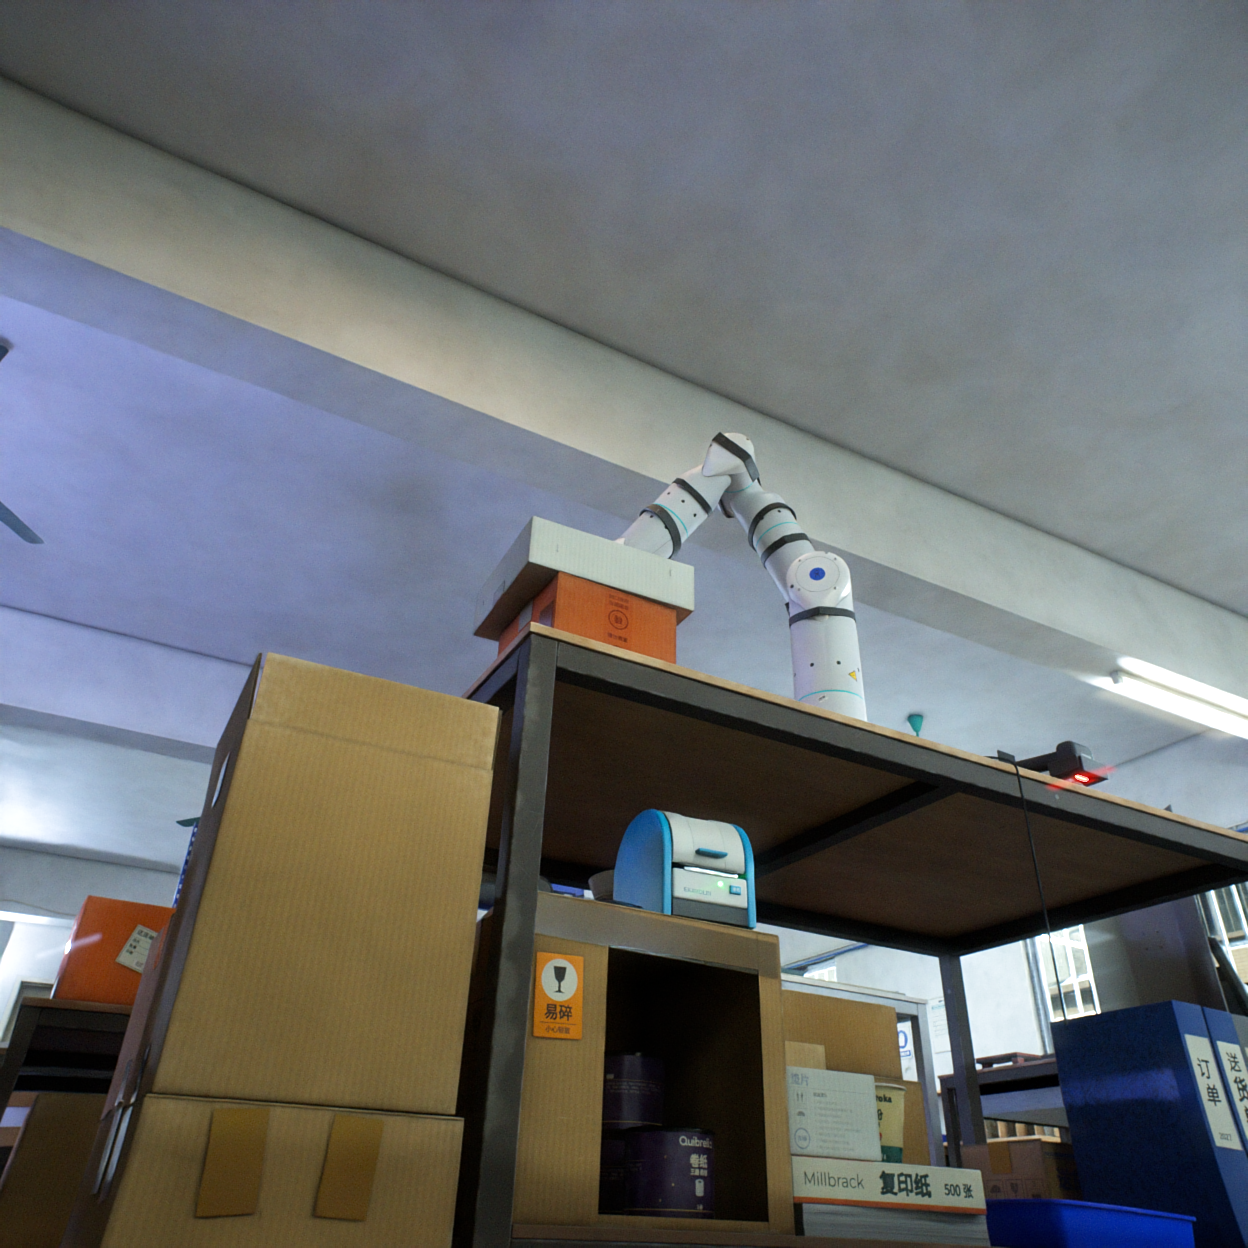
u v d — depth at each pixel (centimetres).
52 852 950.9
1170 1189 162.9
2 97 310.5
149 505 492.5
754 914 136.0
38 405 435.1
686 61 301.1
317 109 317.4
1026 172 328.7
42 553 530.3
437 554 520.2
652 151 325.8
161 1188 87.8
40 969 935.1
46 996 936.4
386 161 331.7
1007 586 454.3
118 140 324.2
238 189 339.2
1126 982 250.7
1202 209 339.1
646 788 181.6
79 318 318.0
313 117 319.6
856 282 367.1
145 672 596.7
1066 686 622.5
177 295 308.9
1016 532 478.2
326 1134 95.7
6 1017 907.9
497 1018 110.2
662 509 209.9
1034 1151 184.2
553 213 346.1
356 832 110.6
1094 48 295.7
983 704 646.1
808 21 290.5
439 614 570.8
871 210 341.9
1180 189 333.0
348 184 339.3
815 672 181.9
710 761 170.5
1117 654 475.6
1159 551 501.5
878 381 408.2
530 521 153.2
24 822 882.4
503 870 120.0
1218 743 659.3
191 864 123.3
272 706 112.5
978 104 309.9
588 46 298.2
